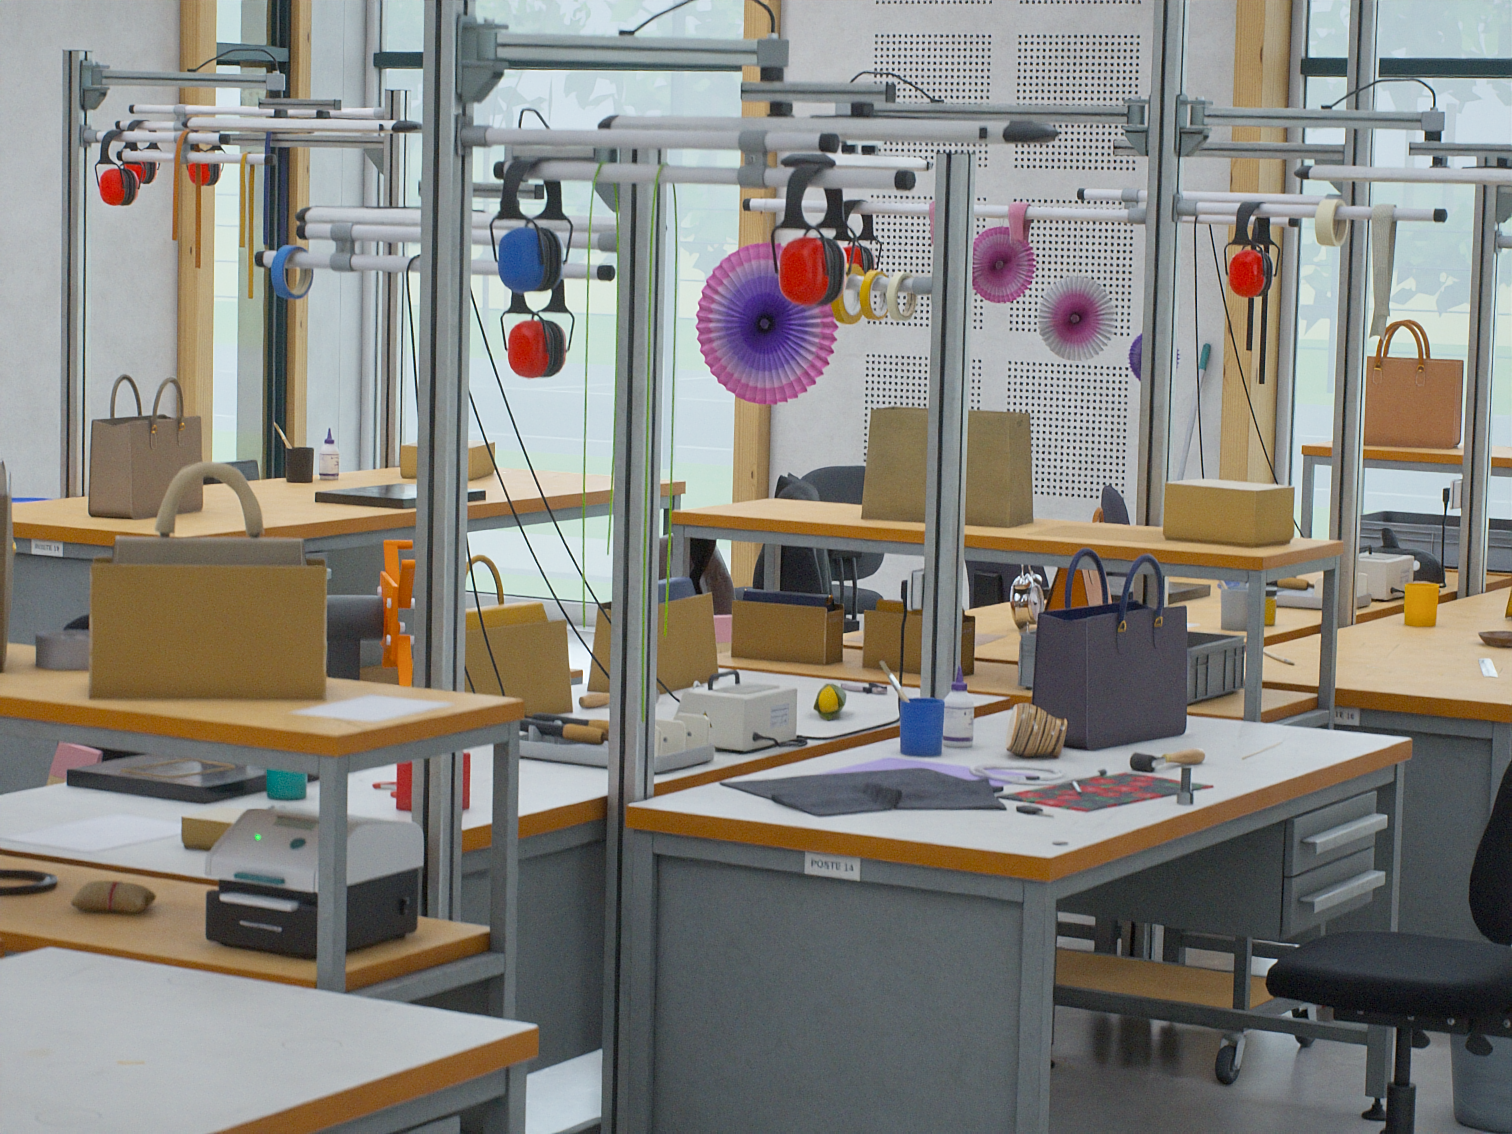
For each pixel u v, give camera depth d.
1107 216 8.294
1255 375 13.418
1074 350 9.645
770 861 6.280
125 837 5.980
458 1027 4.719
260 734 4.981
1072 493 13.879
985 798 6.537
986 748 7.139
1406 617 9.316
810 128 5.781
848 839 6.189
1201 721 7.568
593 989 6.564
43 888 5.520
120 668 5.197
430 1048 4.603
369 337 15.619
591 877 6.531
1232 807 6.640
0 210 13.680
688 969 6.399
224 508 10.156
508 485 11.112
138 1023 4.698
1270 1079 7.772
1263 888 6.967
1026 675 7.967
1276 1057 7.970
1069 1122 7.377
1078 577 8.724
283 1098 4.340
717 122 5.873
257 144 11.883
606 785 6.602
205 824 5.876
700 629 7.941
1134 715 7.235
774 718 7.070
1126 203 9.528
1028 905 6.042
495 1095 4.693
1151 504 8.275
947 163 7.360
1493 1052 7.344
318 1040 4.631
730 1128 6.380
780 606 8.321
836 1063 6.266
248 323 15.367
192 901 5.480
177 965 5.087
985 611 9.401
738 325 8.800
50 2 13.832
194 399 14.580
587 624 15.180
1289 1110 7.516
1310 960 6.556
